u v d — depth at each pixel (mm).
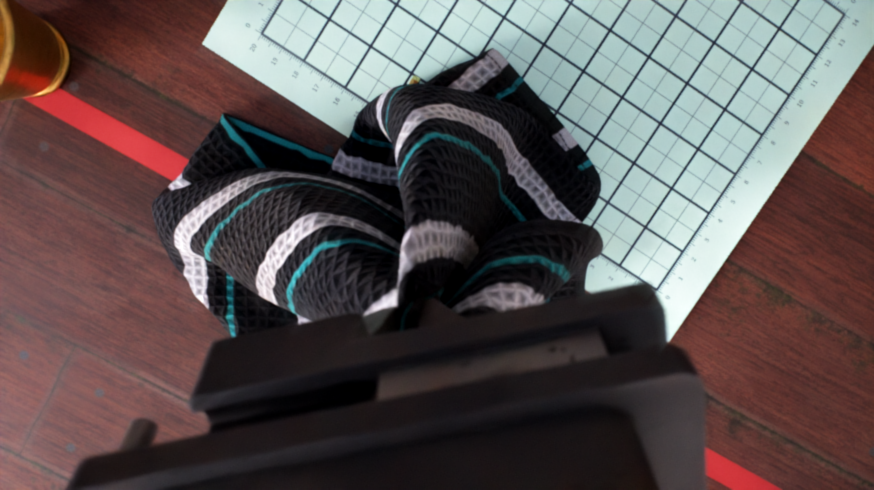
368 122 333
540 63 361
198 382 127
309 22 354
